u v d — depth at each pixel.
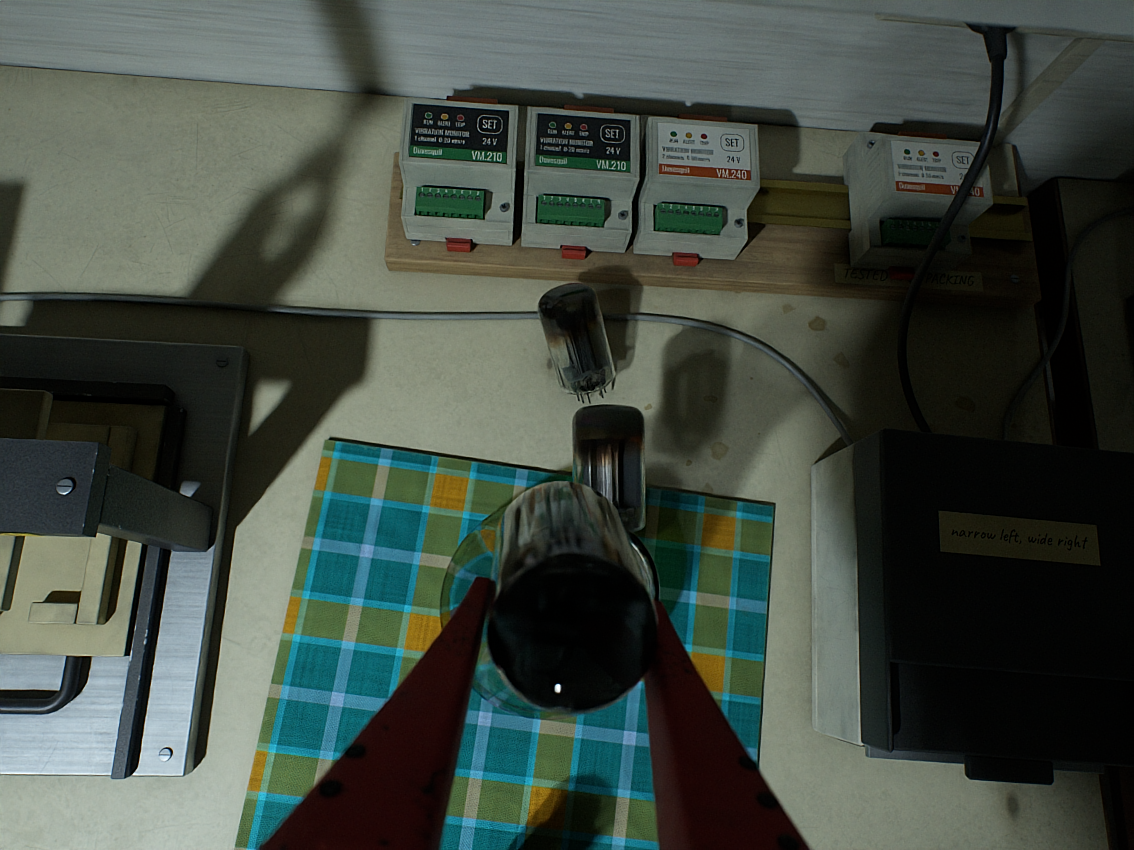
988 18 0.135
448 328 0.538
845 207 0.568
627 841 0.462
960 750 0.408
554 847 0.458
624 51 0.534
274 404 0.514
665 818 0.142
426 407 0.523
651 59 0.541
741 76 0.555
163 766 0.442
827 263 0.556
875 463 0.435
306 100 0.573
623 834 0.463
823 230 0.563
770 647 0.503
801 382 0.551
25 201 0.534
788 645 0.504
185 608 0.464
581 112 0.500
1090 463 0.437
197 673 0.457
